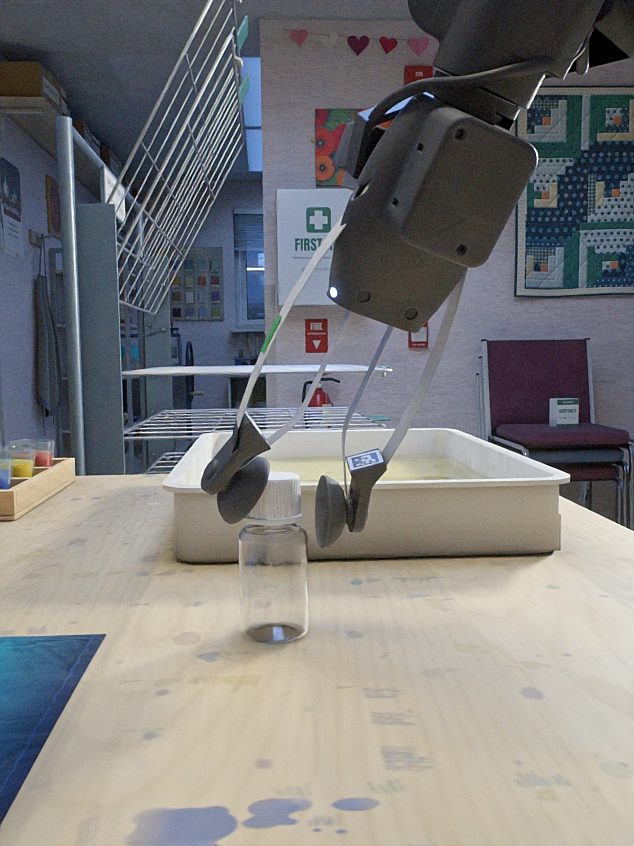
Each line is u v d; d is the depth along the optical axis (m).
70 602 0.508
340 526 0.424
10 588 0.541
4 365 3.648
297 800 0.279
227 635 0.444
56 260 4.591
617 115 3.466
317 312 3.492
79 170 4.863
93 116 4.708
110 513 0.793
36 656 0.415
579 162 3.480
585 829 0.261
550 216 3.498
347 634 0.443
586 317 3.564
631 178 3.495
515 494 0.602
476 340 3.544
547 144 3.465
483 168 0.312
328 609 0.486
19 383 3.862
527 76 0.321
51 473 0.889
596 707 0.350
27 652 0.421
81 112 4.629
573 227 3.502
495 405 3.355
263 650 0.421
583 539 0.658
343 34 3.394
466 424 3.575
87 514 0.789
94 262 1.251
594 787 0.286
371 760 0.306
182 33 3.515
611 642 0.427
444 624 0.457
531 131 3.455
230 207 6.475
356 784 0.290
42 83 3.595
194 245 6.485
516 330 3.551
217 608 0.491
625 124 3.473
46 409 4.194
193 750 0.316
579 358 3.393
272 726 0.335
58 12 3.293
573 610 0.479
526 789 0.285
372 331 3.513
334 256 0.366
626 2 0.332
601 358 3.585
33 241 4.089
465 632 0.444
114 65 3.891
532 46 0.312
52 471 0.893
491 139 0.307
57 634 0.450
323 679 0.382
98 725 0.339
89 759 0.310
